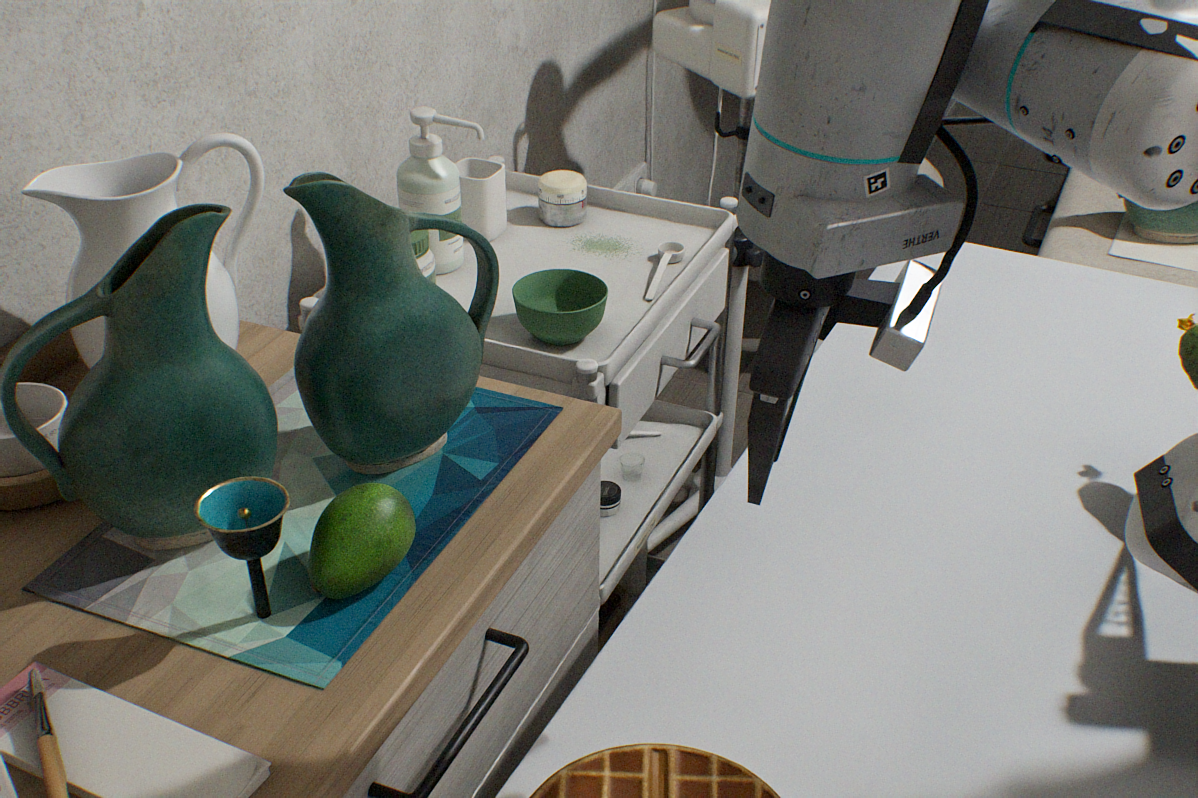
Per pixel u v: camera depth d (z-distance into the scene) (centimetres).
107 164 113.9
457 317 108.4
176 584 100.8
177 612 98.2
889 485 126.3
